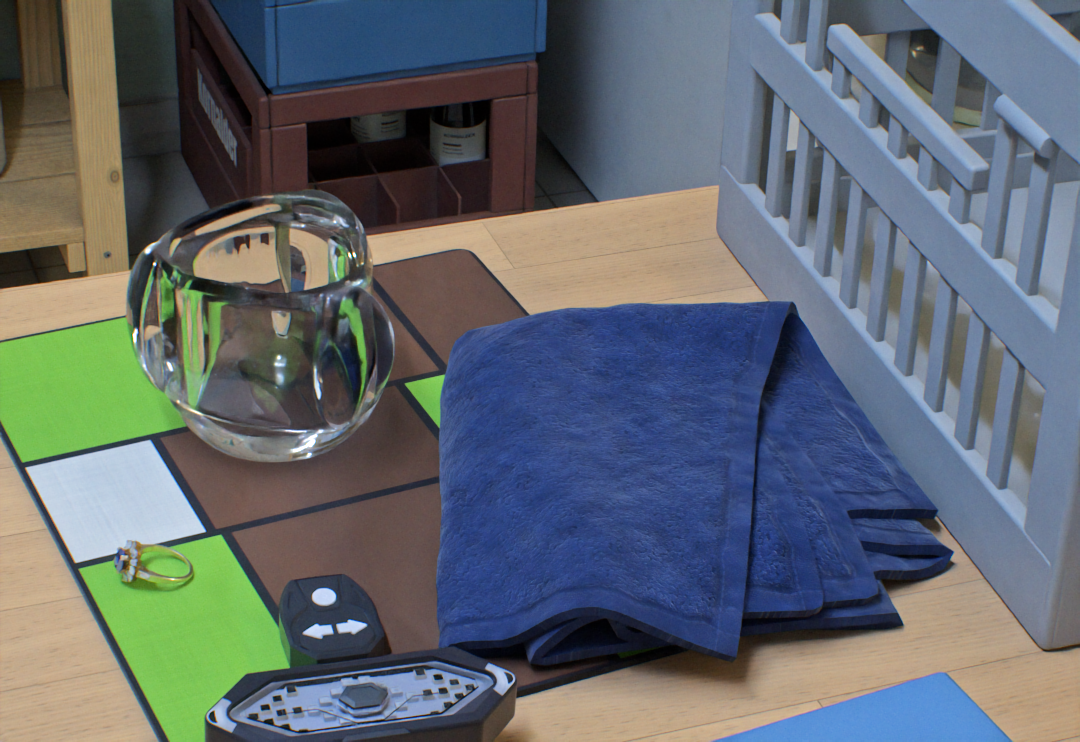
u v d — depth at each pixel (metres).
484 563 0.829
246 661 0.808
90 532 0.866
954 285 0.853
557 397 0.887
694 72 2.547
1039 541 0.819
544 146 3.036
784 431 0.894
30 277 2.729
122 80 2.927
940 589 0.858
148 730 0.782
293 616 0.810
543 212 1.080
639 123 2.718
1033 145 0.779
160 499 0.884
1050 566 0.813
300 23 2.474
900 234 1.058
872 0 1.023
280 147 2.544
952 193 0.848
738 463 0.857
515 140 2.637
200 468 0.901
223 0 2.613
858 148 0.913
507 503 0.844
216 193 2.790
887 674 0.818
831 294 0.956
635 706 0.800
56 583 0.845
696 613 0.802
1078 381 0.778
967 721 0.755
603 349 0.911
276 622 0.826
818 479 0.868
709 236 1.066
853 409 0.920
